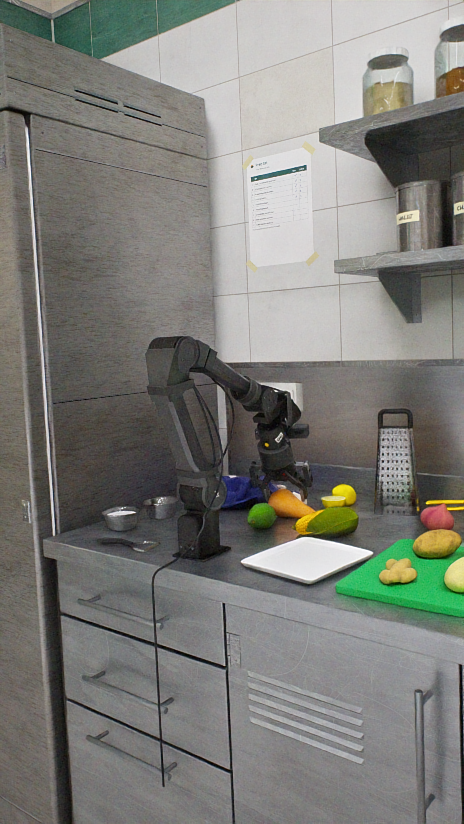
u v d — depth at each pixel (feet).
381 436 5.279
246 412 6.748
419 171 5.464
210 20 6.566
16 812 5.606
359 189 5.793
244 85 6.398
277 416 5.065
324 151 5.959
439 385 5.528
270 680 3.978
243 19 6.338
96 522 5.537
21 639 5.328
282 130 6.195
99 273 5.508
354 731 3.665
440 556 4.088
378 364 5.833
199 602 4.272
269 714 4.008
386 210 5.664
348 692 3.666
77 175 5.317
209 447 6.615
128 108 5.714
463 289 5.340
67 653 5.153
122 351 5.717
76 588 5.013
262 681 4.022
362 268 5.056
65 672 5.191
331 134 4.925
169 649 4.512
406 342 5.666
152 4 6.985
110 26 7.372
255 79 6.319
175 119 6.154
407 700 3.457
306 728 3.853
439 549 4.054
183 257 6.273
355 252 5.870
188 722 4.432
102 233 5.523
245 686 4.106
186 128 6.269
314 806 3.877
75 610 5.045
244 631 4.070
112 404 5.643
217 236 6.762
